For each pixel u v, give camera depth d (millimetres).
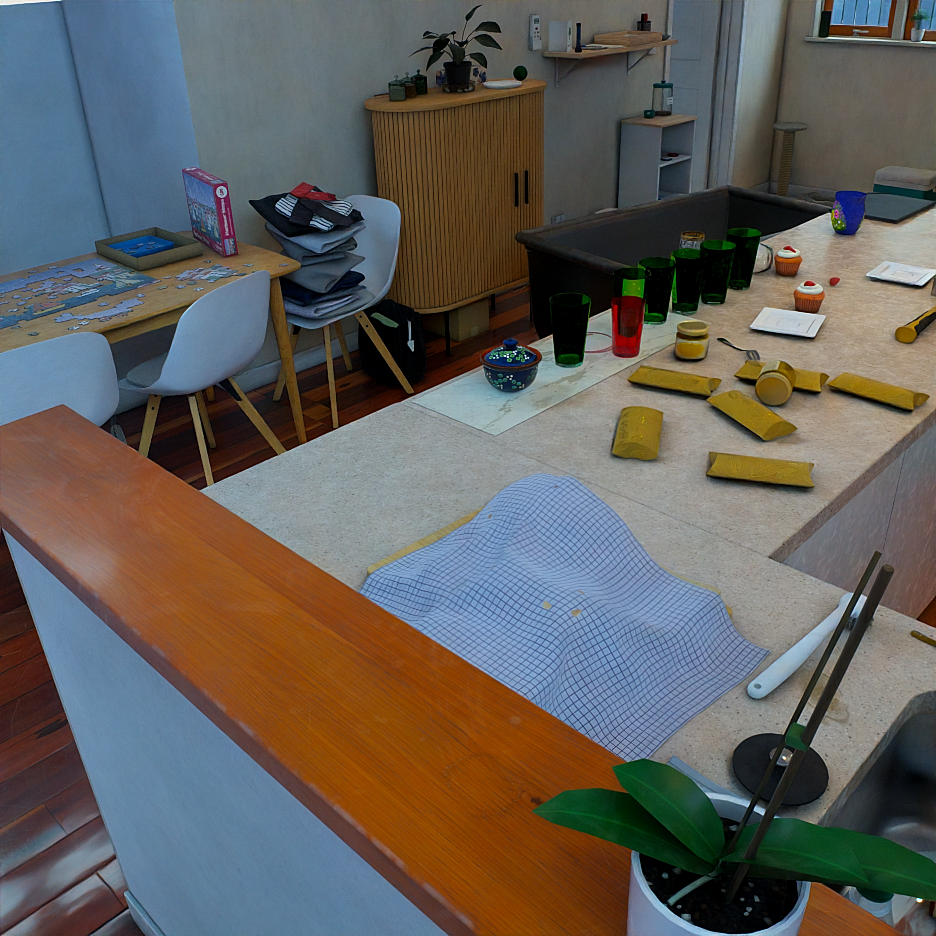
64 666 1466
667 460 1654
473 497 1567
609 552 1268
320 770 770
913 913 1106
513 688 1035
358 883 902
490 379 1908
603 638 1119
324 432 3785
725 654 1191
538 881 670
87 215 4358
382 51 4103
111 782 1551
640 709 1113
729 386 1917
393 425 1815
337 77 3979
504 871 678
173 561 1046
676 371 1922
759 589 1317
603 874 672
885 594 2061
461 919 647
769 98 6657
